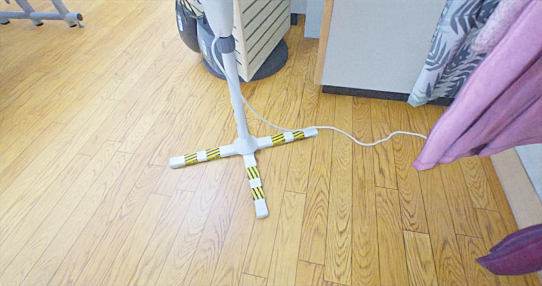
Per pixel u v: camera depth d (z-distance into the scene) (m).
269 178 0.881
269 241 0.748
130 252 0.741
